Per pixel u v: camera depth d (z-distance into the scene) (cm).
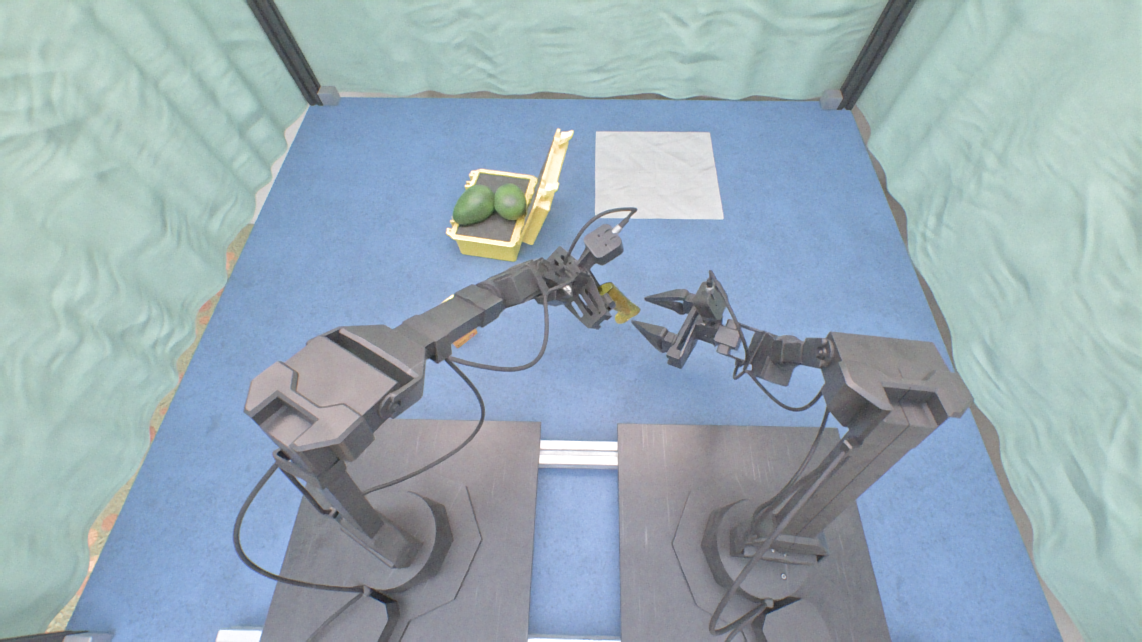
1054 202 70.2
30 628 65.8
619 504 71.3
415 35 114.1
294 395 34.9
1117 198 62.2
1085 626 65.8
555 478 77.6
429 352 44.3
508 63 118.6
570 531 73.7
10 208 62.3
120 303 76.6
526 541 68.9
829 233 102.5
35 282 65.5
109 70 74.1
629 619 64.1
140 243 80.0
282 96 116.1
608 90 124.2
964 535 73.0
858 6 104.5
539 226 86.8
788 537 51.8
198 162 91.0
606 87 123.3
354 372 37.2
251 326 92.1
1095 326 63.4
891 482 76.9
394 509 63.6
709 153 114.8
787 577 59.3
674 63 117.1
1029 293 74.1
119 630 67.7
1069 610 67.5
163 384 83.9
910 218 102.8
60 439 67.4
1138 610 58.8
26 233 63.6
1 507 62.6
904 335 90.1
